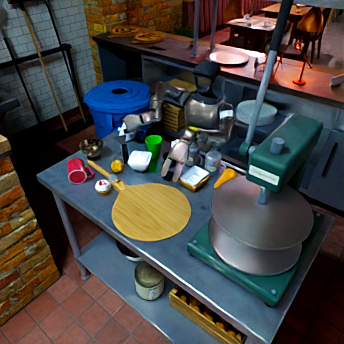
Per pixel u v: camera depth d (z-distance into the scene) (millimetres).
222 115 1453
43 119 3424
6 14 2710
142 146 1615
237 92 2656
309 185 2373
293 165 821
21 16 2814
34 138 3355
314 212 1148
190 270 1026
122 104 2364
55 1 3004
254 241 861
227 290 968
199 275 1011
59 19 3107
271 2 6298
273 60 789
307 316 1789
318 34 4961
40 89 3251
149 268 1604
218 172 1414
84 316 1804
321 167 2195
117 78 3594
